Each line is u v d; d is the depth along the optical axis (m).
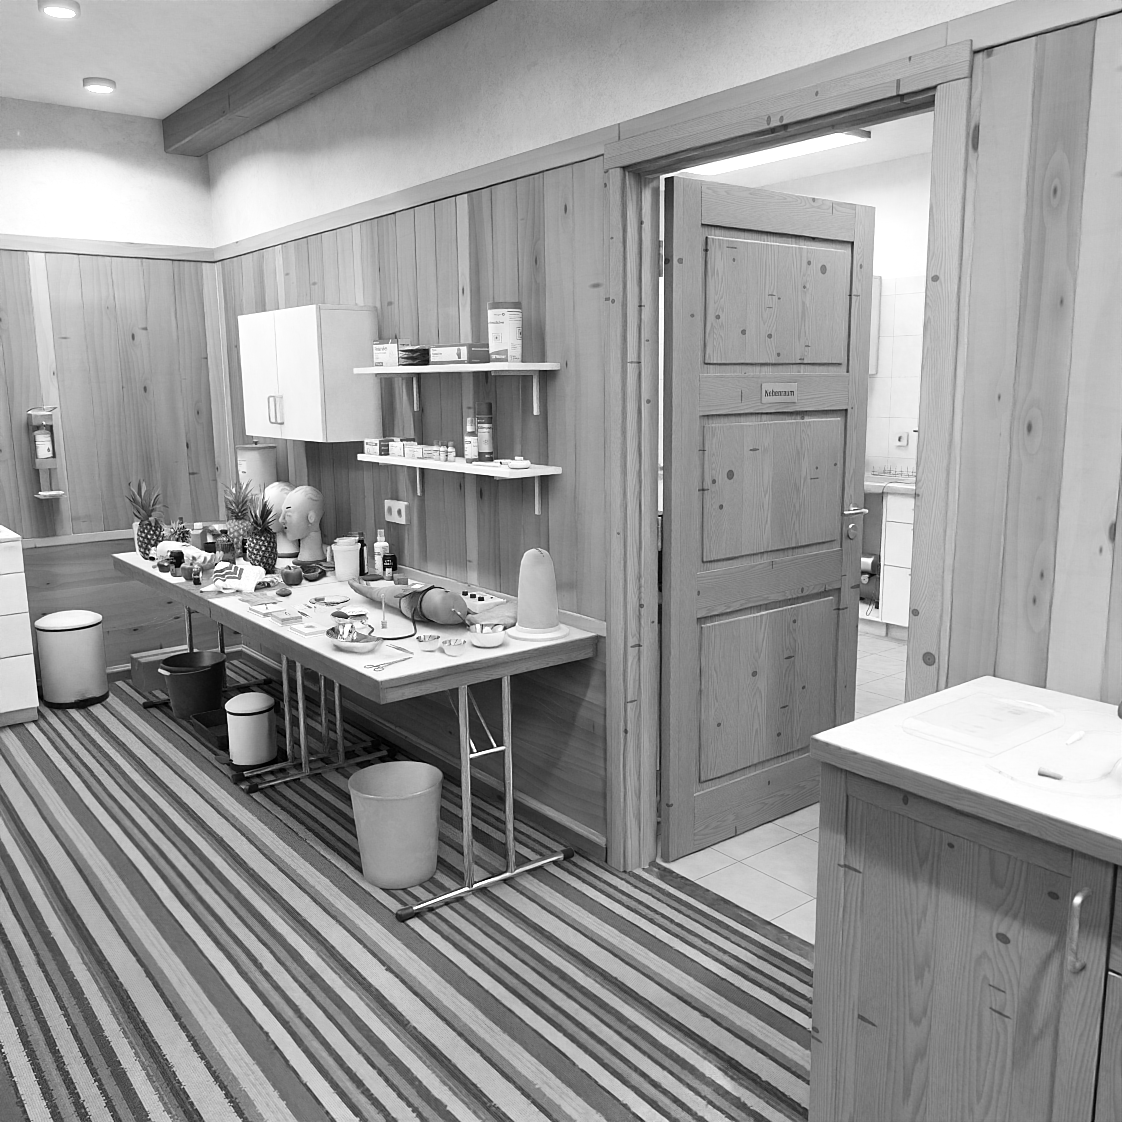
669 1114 2.116
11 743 4.358
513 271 3.253
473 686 3.754
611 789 3.148
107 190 4.924
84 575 5.095
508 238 3.253
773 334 3.179
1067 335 1.908
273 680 5.236
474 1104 2.152
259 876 3.159
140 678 5.087
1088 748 1.679
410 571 4.012
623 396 2.904
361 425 4.012
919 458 2.167
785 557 3.371
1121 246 1.815
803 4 2.278
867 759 1.661
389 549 4.146
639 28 2.686
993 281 2.008
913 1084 1.707
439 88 3.461
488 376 3.436
